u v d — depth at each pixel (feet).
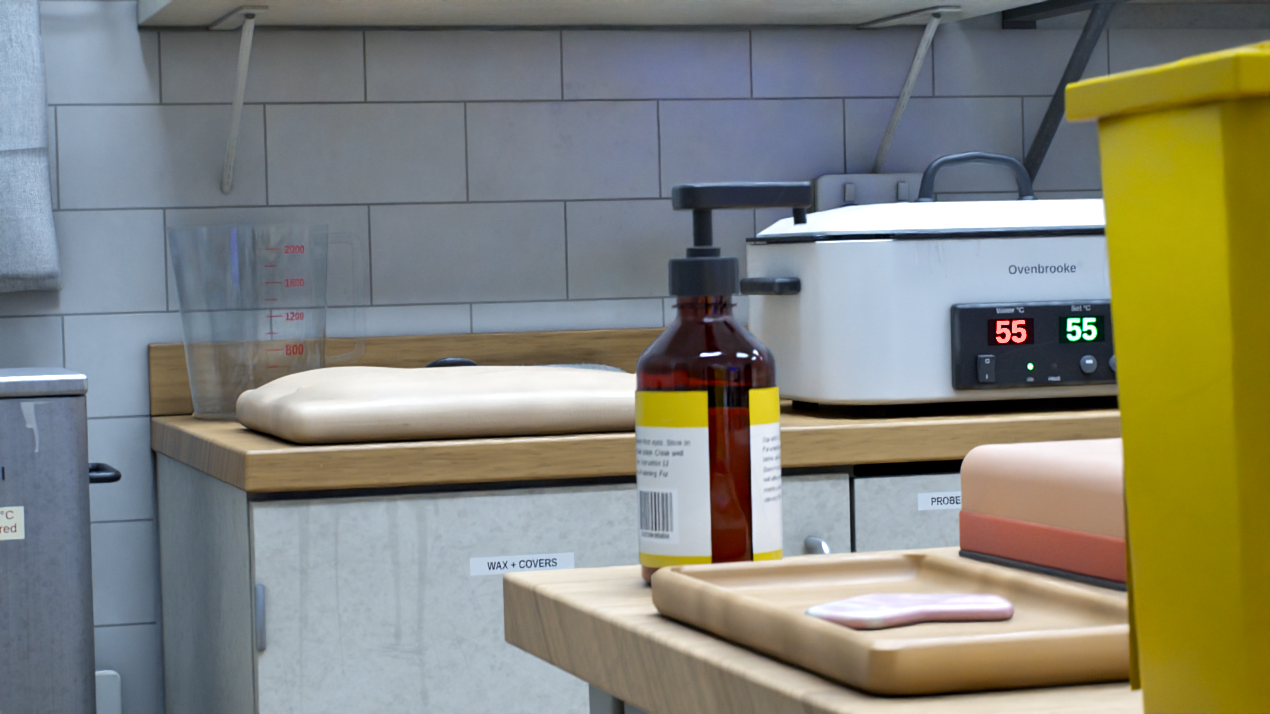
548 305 9.484
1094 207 8.201
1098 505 3.868
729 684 3.217
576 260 9.507
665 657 3.451
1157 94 2.307
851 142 9.769
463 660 7.468
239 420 8.217
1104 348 8.048
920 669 2.929
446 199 9.378
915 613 3.312
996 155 8.453
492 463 7.439
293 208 9.237
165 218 9.123
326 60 9.255
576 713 7.558
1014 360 7.972
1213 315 2.254
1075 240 8.054
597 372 7.802
